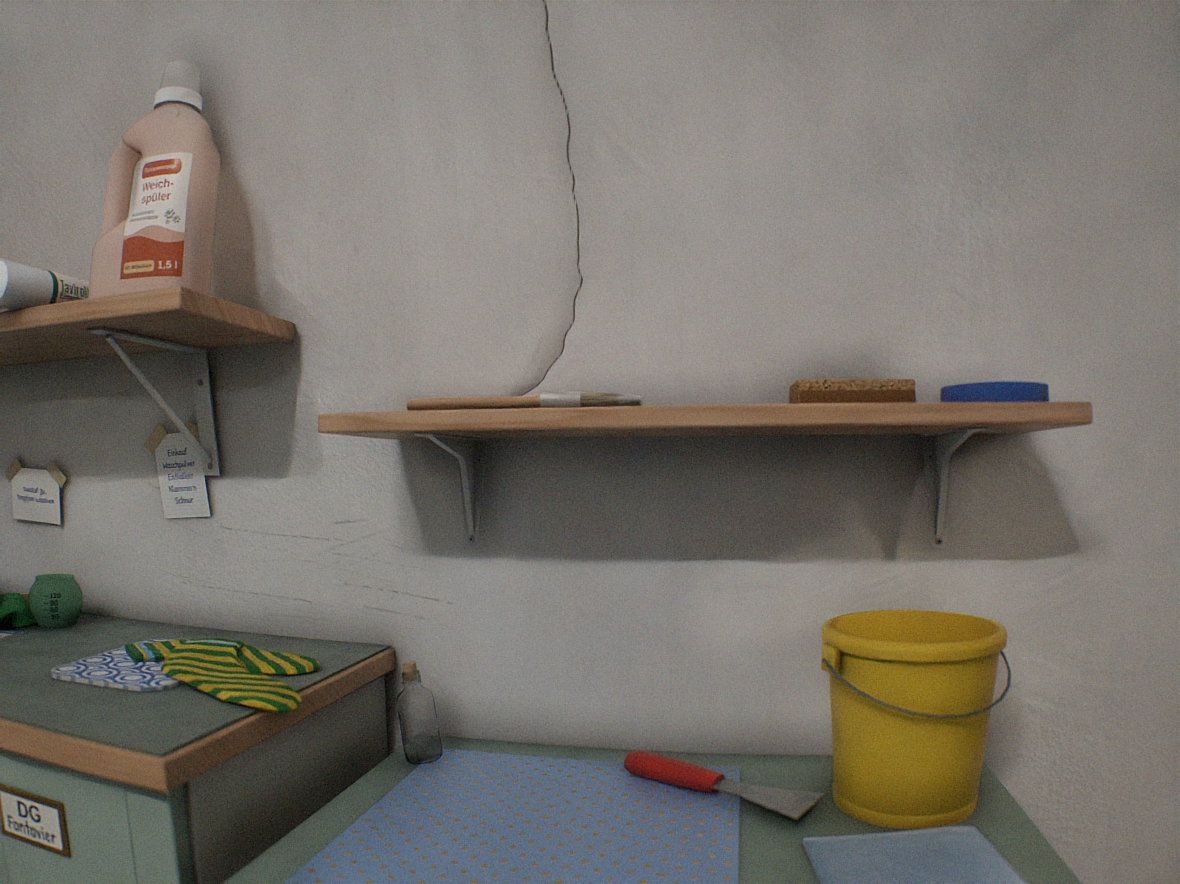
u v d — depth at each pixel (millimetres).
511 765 752
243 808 580
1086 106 629
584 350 795
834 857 530
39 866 526
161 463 909
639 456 798
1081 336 694
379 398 847
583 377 799
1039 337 703
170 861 497
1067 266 681
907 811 578
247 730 578
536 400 662
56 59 771
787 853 555
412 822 613
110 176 724
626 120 721
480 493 813
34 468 968
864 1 632
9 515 986
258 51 744
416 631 860
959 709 570
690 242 749
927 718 571
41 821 521
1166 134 619
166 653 720
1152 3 570
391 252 808
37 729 506
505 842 581
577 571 822
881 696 588
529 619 834
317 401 861
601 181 747
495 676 844
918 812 575
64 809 519
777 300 746
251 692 621
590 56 700
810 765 738
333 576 878
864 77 664
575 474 815
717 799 662
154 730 529
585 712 824
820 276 732
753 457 775
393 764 751
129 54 760
